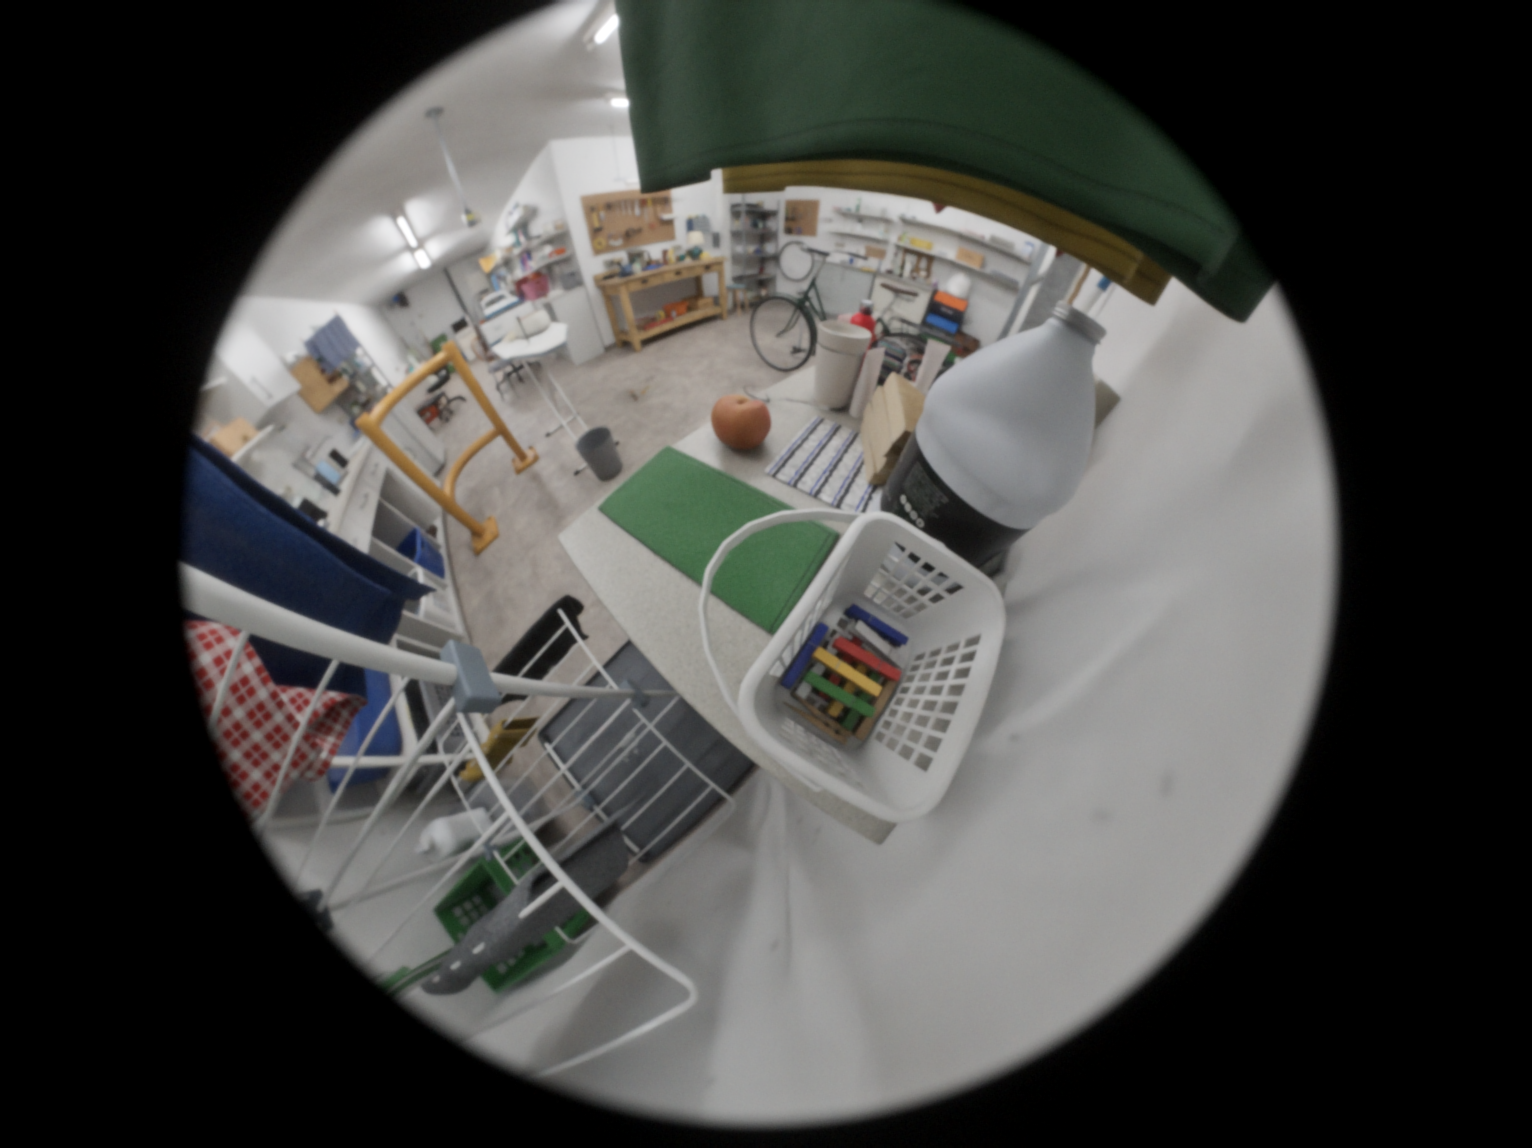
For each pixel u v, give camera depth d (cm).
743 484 36.2
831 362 38.1
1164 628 6.0
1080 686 10.9
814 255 119.9
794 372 224.0
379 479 71.1
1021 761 11.7
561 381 236.4
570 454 169.1
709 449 40.5
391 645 52.4
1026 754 11.7
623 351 265.1
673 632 27.1
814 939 9.8
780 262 309.9
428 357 314.6
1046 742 10.8
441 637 81.3
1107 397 16.6
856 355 36.2
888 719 20.9
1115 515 13.9
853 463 39.1
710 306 289.9
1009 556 22.5
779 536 32.4
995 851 7.8
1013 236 113.1
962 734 12.4
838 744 21.5
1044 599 20.6
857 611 26.7
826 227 229.3
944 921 5.8
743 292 301.9
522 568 123.9
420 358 297.6
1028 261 119.3
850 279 250.4
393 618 24.0
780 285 344.9
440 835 24.7
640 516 33.6
